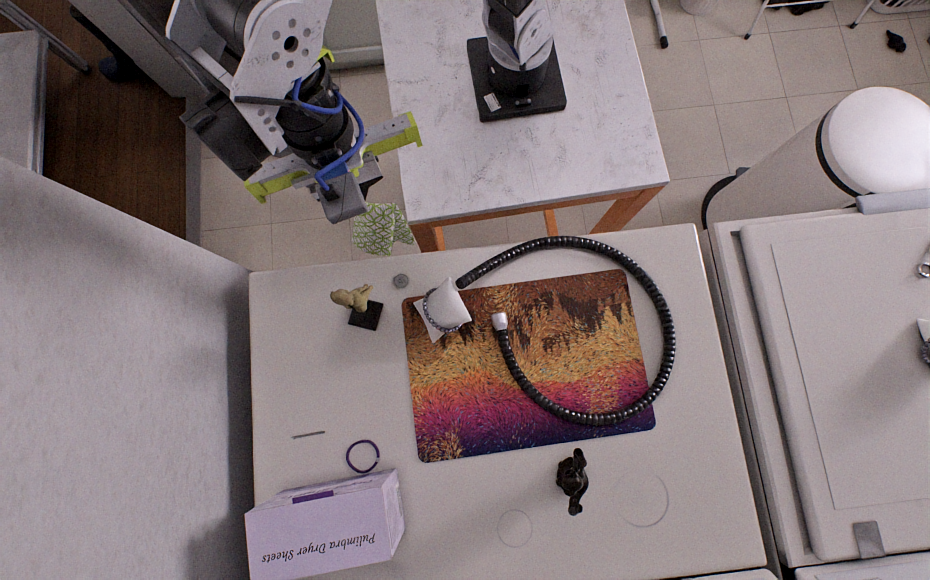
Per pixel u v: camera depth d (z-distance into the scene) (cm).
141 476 47.6
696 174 168.2
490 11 54.8
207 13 27.9
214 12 27.4
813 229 67.6
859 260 66.6
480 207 65.9
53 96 173.5
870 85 175.0
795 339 64.5
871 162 104.3
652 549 60.7
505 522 61.3
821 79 175.4
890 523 60.2
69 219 42.4
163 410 52.1
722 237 68.6
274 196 166.4
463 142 67.7
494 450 62.8
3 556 33.4
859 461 61.5
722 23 179.8
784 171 121.8
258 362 65.1
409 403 64.1
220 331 65.8
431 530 61.1
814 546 60.5
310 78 33.9
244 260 162.0
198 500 56.5
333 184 38.0
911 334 64.6
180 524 52.7
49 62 176.2
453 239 163.6
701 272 67.6
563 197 66.3
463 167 67.0
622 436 63.3
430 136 67.9
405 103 68.9
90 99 173.3
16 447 35.2
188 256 60.1
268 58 28.2
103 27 138.3
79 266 42.9
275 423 63.6
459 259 67.9
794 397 63.2
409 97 69.1
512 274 67.5
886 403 62.9
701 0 173.0
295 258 162.2
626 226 164.6
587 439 63.2
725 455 62.9
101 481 42.6
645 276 65.7
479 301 66.5
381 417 63.7
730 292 67.3
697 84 174.9
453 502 61.7
